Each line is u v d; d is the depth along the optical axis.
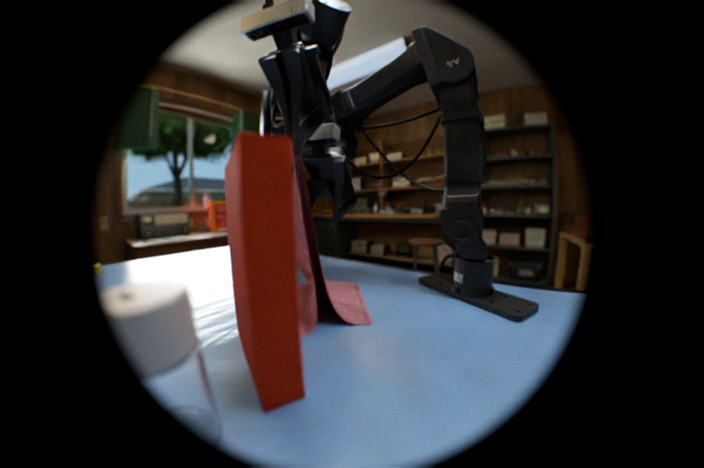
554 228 2.011
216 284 0.449
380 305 0.345
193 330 0.120
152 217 1.645
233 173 0.166
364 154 3.631
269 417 0.149
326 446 0.127
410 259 3.029
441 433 0.130
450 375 0.188
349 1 1.314
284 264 0.154
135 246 1.307
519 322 0.265
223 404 0.158
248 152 0.136
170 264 0.613
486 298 0.326
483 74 2.167
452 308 0.324
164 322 0.098
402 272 0.515
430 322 0.287
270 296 0.150
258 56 1.908
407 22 1.516
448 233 0.350
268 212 0.145
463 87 0.311
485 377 0.179
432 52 0.318
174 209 2.147
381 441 0.129
